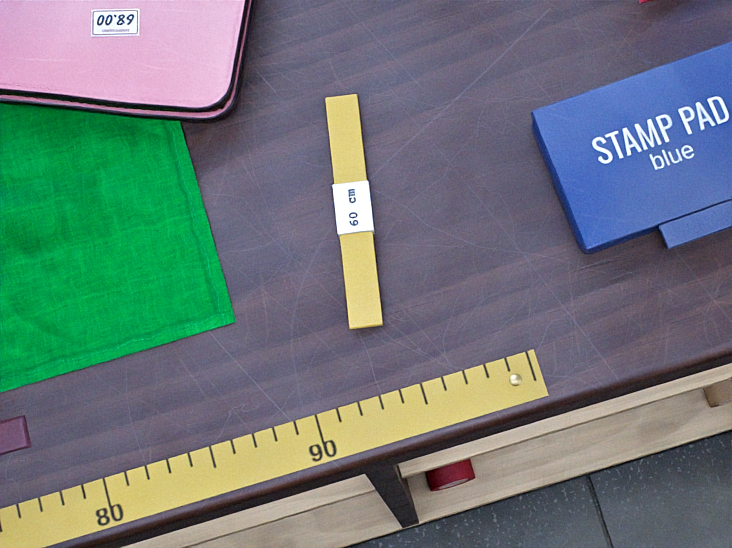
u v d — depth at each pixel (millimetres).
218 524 984
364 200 557
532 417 552
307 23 583
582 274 554
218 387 548
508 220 560
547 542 1437
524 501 1448
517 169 565
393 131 571
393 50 579
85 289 558
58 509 538
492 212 561
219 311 554
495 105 572
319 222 562
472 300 553
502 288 553
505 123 570
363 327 546
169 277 558
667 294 550
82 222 564
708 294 550
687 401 1366
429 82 575
